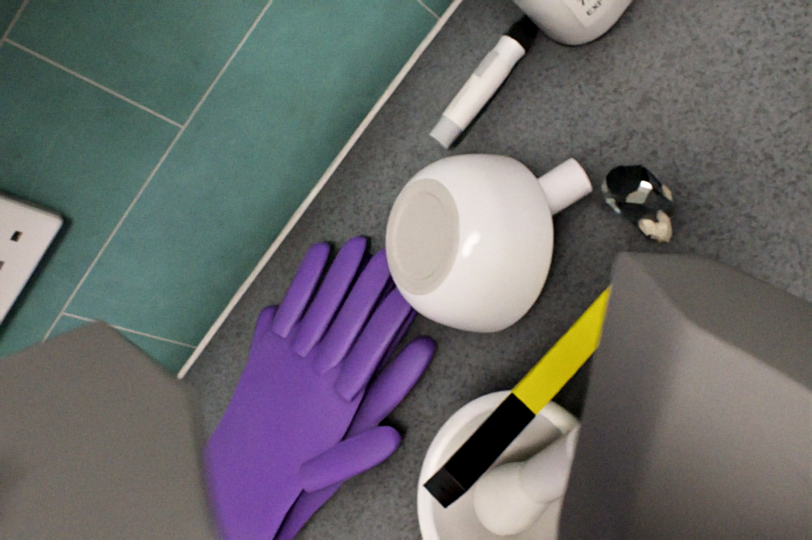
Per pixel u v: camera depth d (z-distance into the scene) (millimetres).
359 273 519
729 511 84
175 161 496
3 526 58
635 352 102
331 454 477
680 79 421
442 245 407
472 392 451
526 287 408
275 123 520
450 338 470
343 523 482
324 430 486
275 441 506
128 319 552
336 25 499
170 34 443
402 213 435
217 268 569
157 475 62
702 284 97
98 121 451
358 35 512
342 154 564
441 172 415
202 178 515
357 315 492
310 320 515
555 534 387
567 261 435
